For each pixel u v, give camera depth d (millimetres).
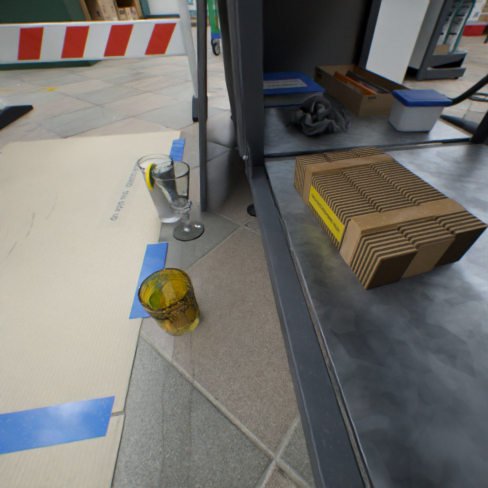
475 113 1176
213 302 472
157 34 1052
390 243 281
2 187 771
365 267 296
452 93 1412
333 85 864
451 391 228
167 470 305
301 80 901
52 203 706
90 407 351
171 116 1216
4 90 1621
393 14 1317
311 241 369
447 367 243
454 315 281
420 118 623
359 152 429
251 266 534
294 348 266
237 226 627
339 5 964
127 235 605
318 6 957
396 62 1478
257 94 452
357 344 260
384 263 271
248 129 494
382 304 293
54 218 657
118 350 407
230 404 354
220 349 409
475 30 3119
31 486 295
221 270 527
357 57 1081
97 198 720
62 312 459
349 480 193
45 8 1868
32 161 892
